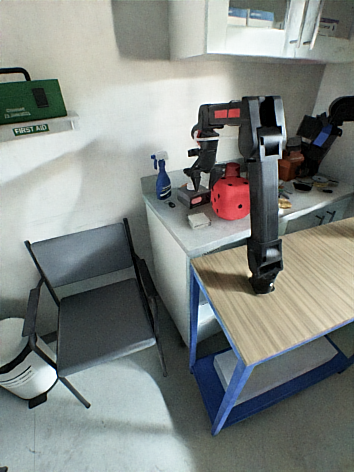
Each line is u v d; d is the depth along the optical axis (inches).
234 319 19.90
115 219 44.09
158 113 36.48
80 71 28.60
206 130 26.89
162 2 28.22
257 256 20.29
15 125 22.89
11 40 23.94
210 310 43.66
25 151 30.78
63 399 44.35
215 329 50.28
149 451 37.51
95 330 37.73
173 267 39.88
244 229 32.90
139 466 35.87
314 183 44.59
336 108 22.11
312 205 38.36
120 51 29.33
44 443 38.38
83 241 38.24
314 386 44.96
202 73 35.92
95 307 41.64
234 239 32.61
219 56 28.11
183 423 40.84
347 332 54.38
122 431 39.95
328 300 21.08
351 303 20.65
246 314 20.27
